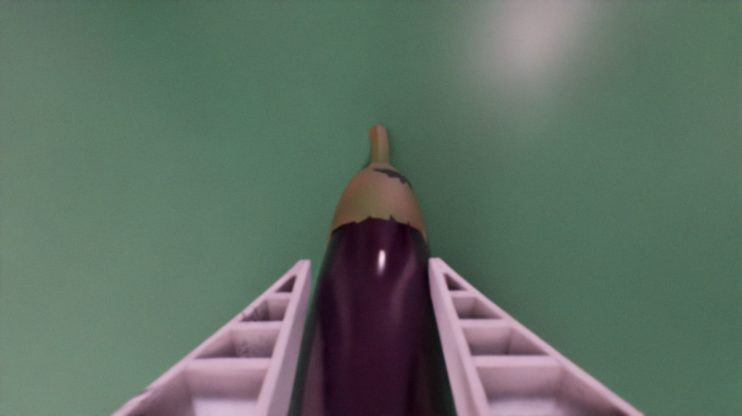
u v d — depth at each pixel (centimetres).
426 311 14.6
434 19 25.3
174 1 29.3
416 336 13.7
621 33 23.1
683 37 22.4
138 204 23.4
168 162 24.2
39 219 23.9
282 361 10.4
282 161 23.1
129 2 30.0
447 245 20.0
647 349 17.1
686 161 19.8
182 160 24.1
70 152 25.5
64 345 20.8
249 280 20.7
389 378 12.7
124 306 21.2
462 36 24.6
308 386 13.3
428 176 21.5
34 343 21.1
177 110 25.5
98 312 21.2
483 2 25.3
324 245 20.9
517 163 21.0
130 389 19.5
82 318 21.2
